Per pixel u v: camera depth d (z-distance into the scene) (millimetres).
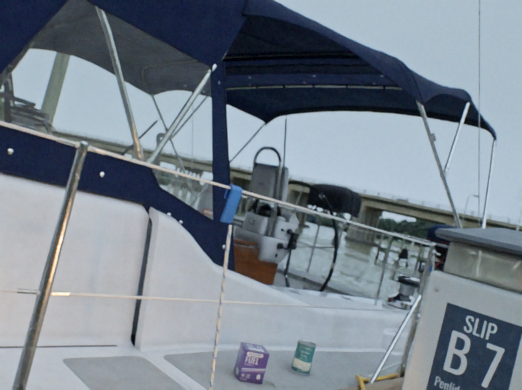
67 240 1613
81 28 3687
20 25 1479
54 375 1347
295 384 1773
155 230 1787
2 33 1447
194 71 4394
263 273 3981
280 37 2852
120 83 1723
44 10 1522
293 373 1891
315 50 3024
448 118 4202
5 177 1492
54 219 1584
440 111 4096
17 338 1495
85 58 4261
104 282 1703
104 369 1470
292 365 1926
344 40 2423
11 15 1461
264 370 1684
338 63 3170
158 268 1776
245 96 5270
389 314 2754
